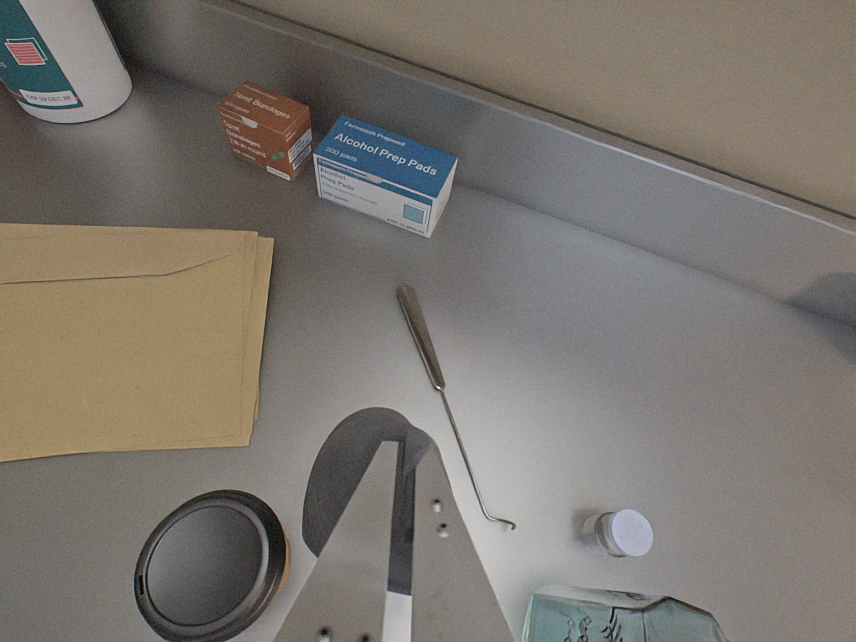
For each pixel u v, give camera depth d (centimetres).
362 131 42.7
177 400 33.6
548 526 33.4
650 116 39.1
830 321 46.2
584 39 36.0
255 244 39.8
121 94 47.3
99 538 29.5
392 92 42.6
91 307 35.3
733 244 43.2
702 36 33.2
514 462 35.3
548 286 43.8
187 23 44.3
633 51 35.5
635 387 39.8
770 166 39.1
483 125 42.1
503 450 35.6
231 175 45.4
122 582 28.6
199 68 48.4
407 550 17.8
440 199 42.1
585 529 32.5
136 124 47.0
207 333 35.8
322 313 39.3
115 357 34.2
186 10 43.1
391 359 38.1
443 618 7.5
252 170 46.0
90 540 29.4
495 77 41.1
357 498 10.3
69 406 32.5
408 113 43.9
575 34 36.0
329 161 40.8
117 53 46.2
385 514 9.8
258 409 34.7
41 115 44.9
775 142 37.3
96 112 46.0
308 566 30.3
